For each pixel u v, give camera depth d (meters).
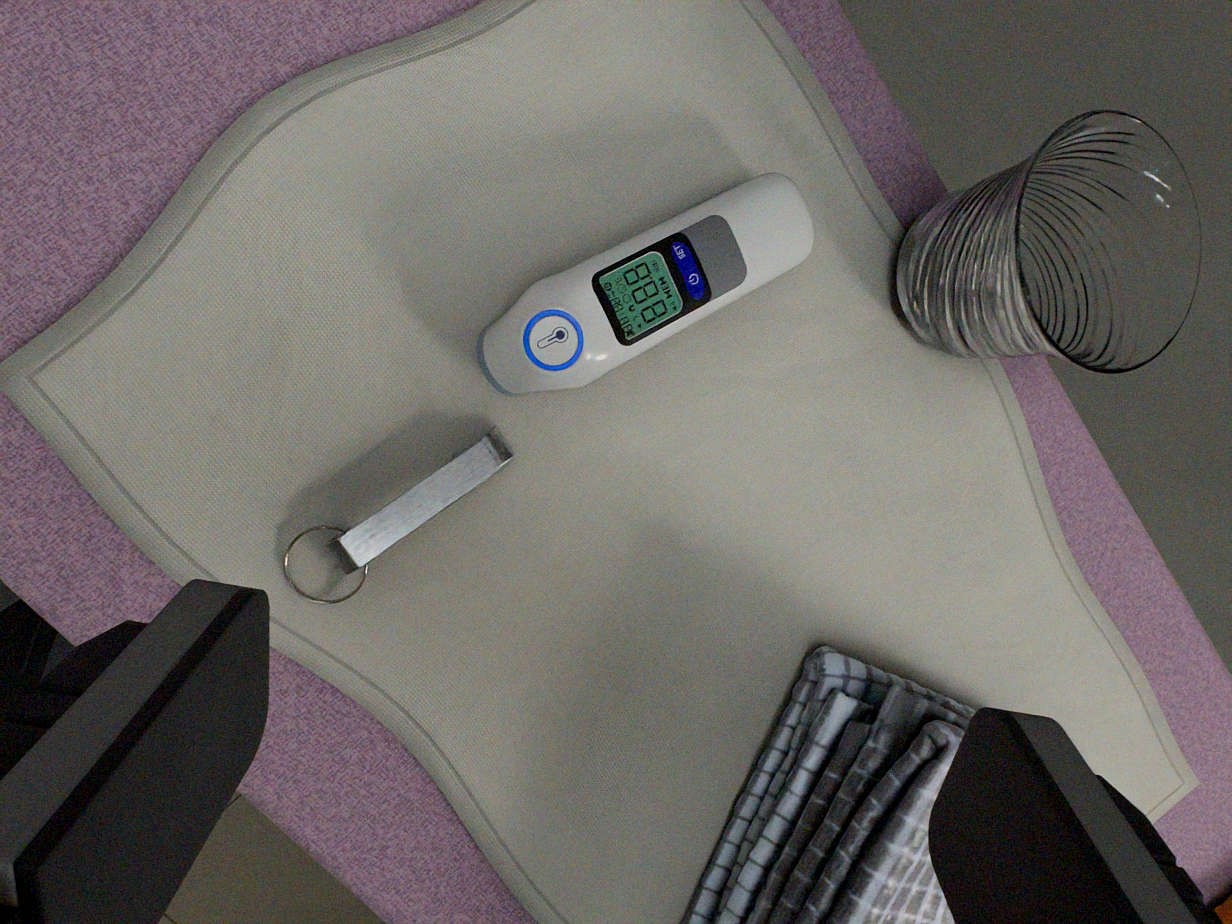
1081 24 0.392
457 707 0.312
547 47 0.302
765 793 0.348
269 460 0.285
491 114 0.298
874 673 0.348
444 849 0.317
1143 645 0.428
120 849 0.065
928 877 0.305
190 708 0.073
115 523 0.272
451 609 0.309
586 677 0.329
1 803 0.057
